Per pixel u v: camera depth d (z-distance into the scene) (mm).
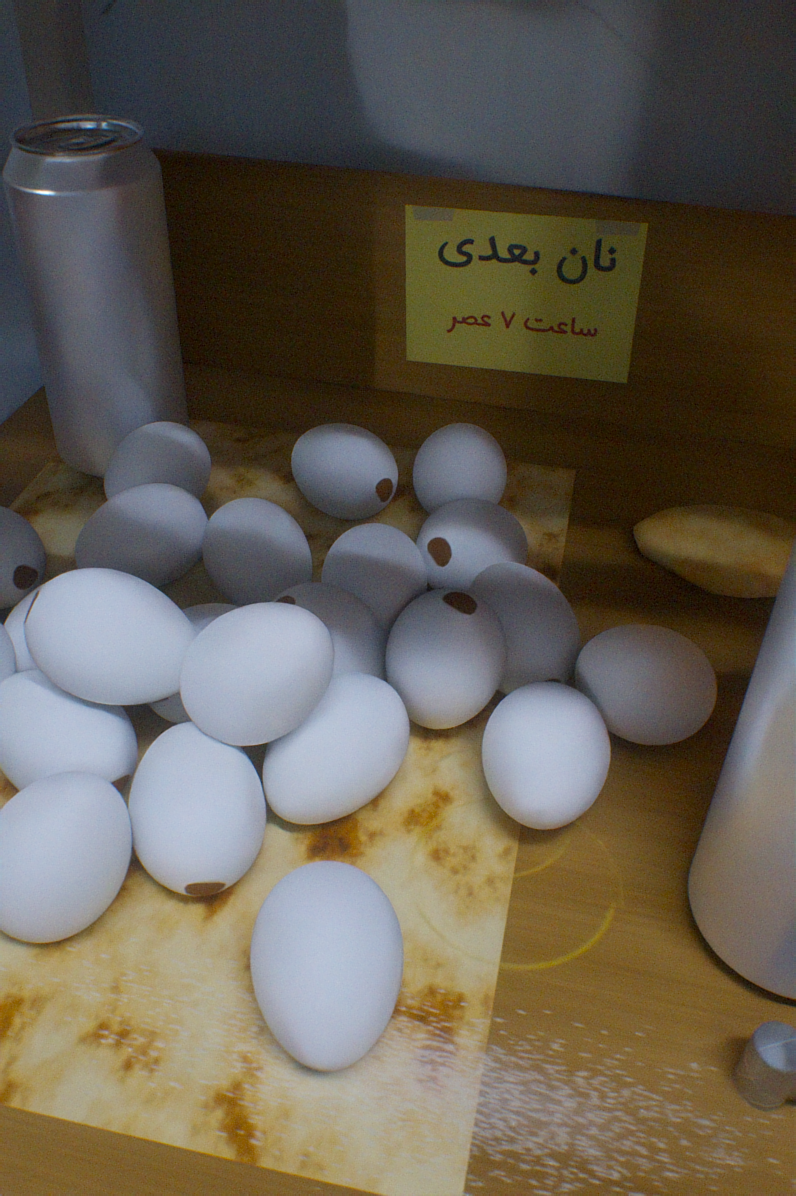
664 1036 306
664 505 520
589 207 512
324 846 355
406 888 343
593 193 513
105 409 490
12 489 516
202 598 455
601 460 551
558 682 394
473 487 465
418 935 330
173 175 553
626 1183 274
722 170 532
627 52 510
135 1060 296
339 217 546
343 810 348
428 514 508
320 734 342
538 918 336
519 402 585
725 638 444
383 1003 282
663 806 373
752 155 525
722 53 500
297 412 581
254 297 585
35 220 437
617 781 381
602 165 545
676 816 369
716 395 555
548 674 390
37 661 335
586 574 475
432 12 520
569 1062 299
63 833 298
